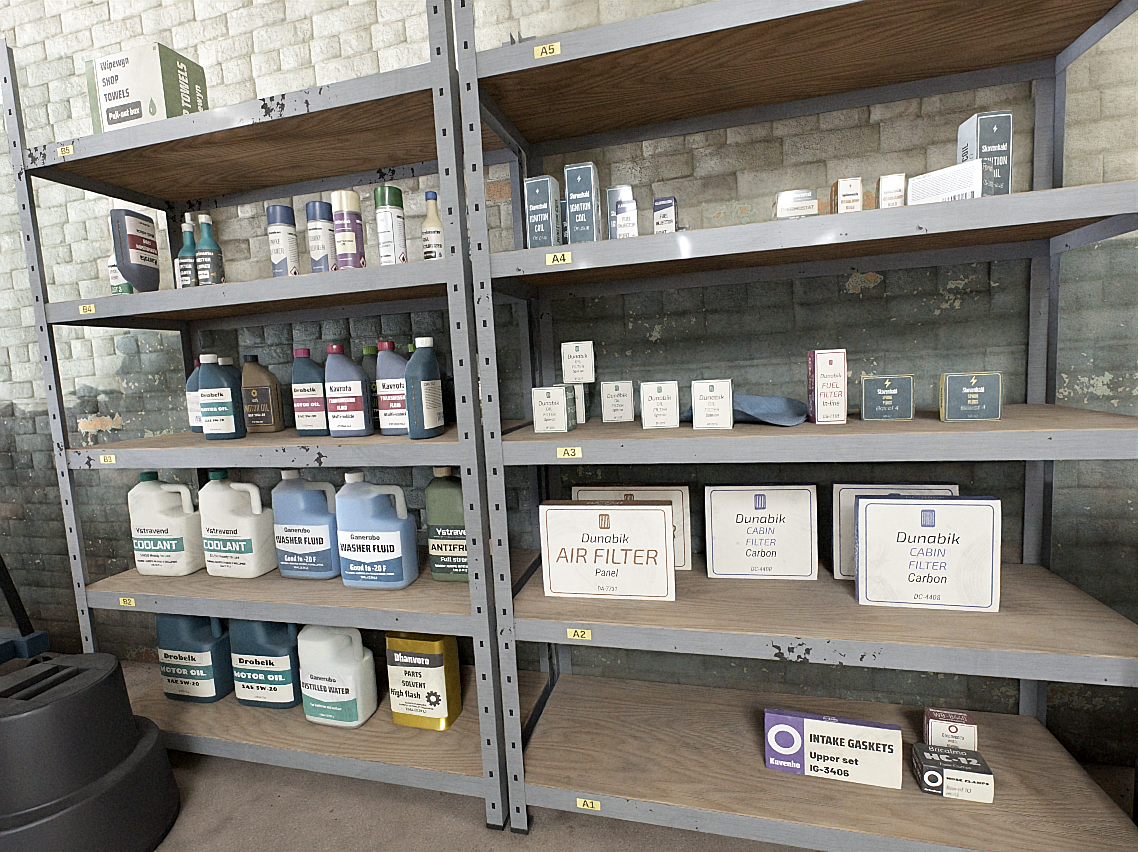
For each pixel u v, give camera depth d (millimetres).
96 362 2016
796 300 1410
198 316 1781
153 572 1582
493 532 1182
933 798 1129
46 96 1939
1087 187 865
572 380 1389
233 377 1514
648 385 1212
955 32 1088
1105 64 1201
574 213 1183
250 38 1715
